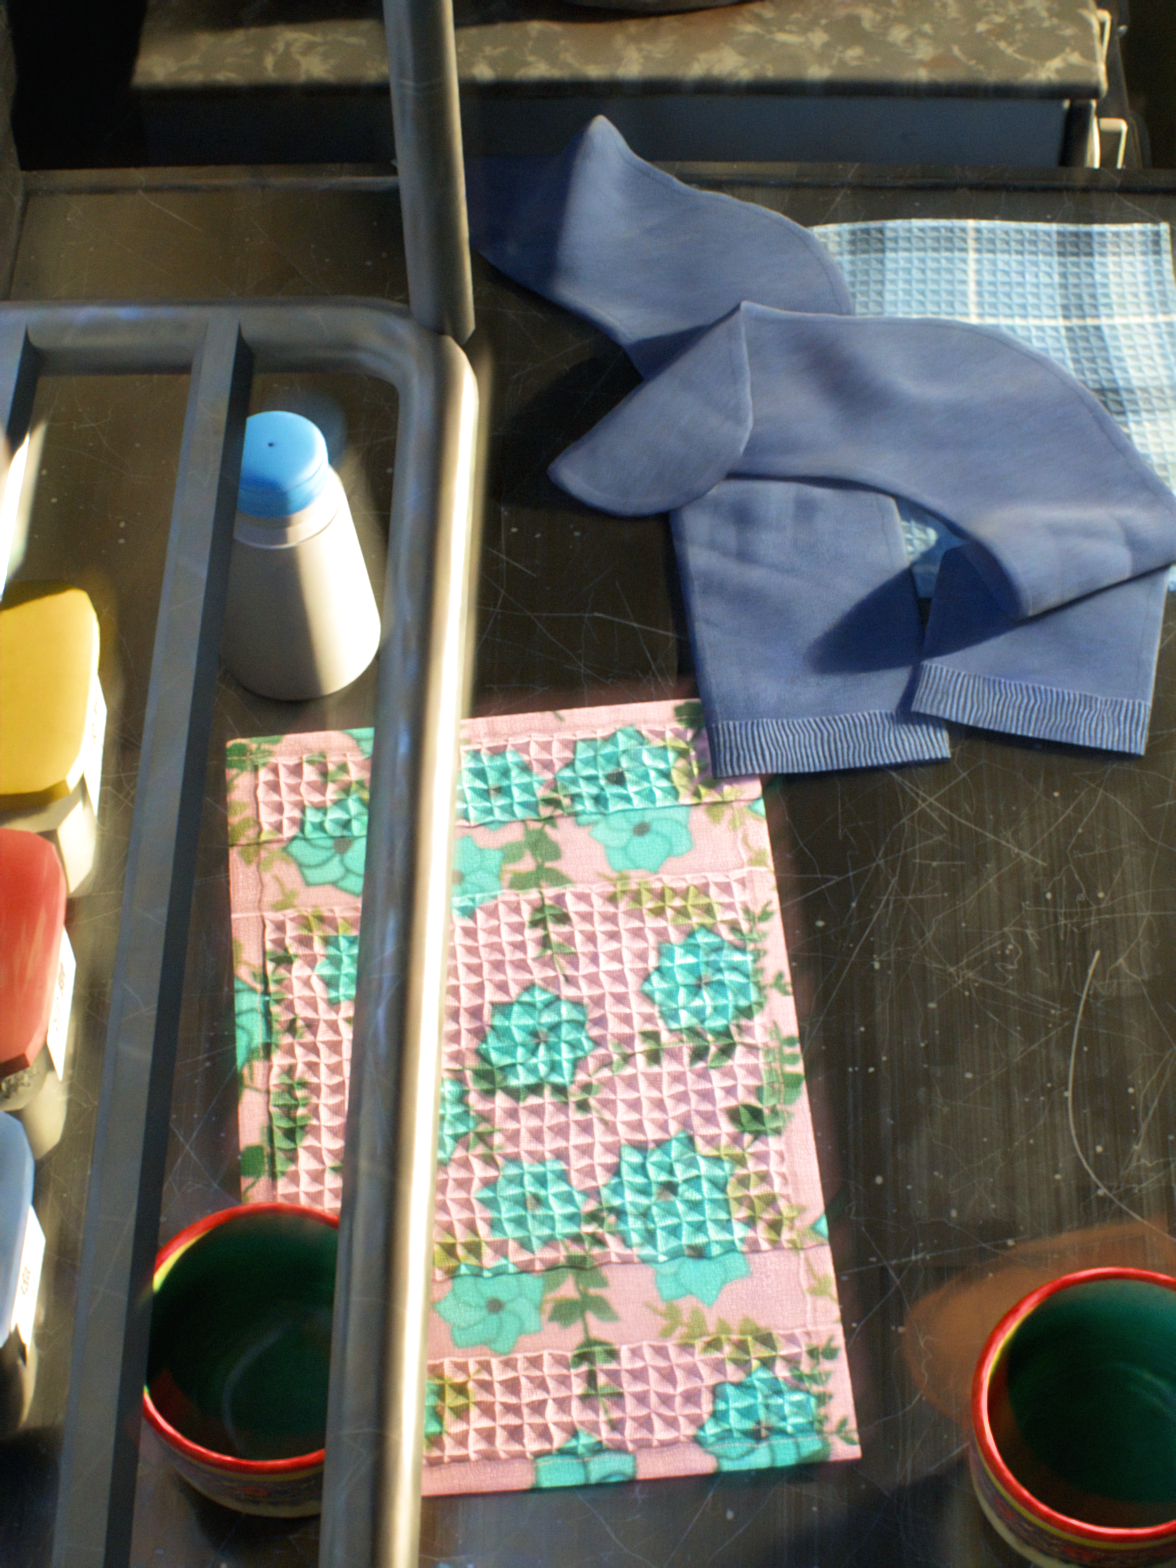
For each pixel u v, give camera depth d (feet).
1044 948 3.583
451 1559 3.164
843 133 4.511
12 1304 3.055
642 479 3.978
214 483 1.240
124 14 5.368
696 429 4.008
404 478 1.243
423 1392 1.027
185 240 4.271
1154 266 4.205
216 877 3.660
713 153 4.551
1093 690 3.786
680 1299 3.326
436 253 1.247
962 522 3.936
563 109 4.483
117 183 4.326
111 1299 1.033
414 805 1.147
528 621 3.871
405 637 1.194
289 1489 3.027
